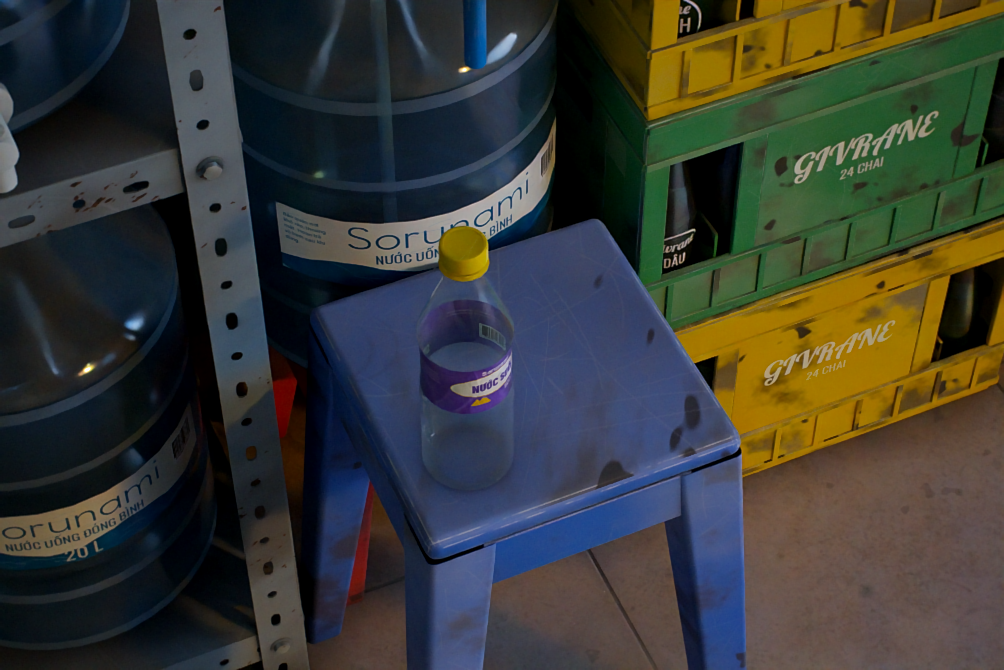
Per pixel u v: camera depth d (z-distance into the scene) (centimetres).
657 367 154.5
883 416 204.7
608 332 156.7
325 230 159.8
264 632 180.8
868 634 191.5
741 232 174.9
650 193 166.4
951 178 182.4
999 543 198.0
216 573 185.1
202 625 181.7
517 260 161.3
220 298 149.3
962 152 179.9
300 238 161.6
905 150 176.5
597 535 151.7
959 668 189.2
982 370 206.2
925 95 172.4
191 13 130.2
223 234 144.9
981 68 172.8
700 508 154.0
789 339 189.0
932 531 198.9
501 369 139.1
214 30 131.9
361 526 187.0
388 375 154.1
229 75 135.0
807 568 196.2
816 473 203.3
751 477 203.0
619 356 155.2
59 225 138.6
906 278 189.6
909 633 191.6
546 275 160.3
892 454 204.7
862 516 200.0
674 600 194.0
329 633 190.6
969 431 206.5
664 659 189.9
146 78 142.2
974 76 173.4
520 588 194.9
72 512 164.4
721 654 168.3
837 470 203.5
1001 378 210.8
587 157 175.9
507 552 148.5
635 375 154.0
